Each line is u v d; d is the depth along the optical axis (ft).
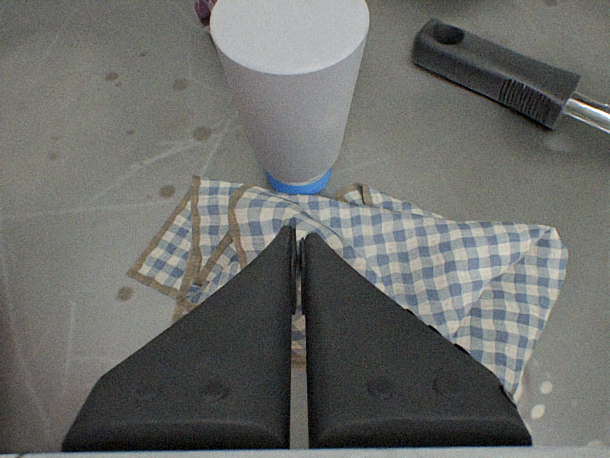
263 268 0.386
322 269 0.385
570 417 0.681
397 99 0.981
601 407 0.688
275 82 0.534
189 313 0.321
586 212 0.851
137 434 0.227
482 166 0.899
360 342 0.282
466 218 0.842
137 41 1.058
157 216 0.837
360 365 0.261
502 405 0.238
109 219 0.832
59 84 0.990
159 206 0.847
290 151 0.676
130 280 0.777
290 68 0.520
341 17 0.559
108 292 0.766
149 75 1.006
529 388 0.700
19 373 0.702
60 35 1.064
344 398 0.240
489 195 0.867
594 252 0.812
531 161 0.906
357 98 0.981
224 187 0.804
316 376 0.268
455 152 0.915
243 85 0.567
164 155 0.903
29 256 0.796
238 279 0.367
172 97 0.976
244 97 0.594
